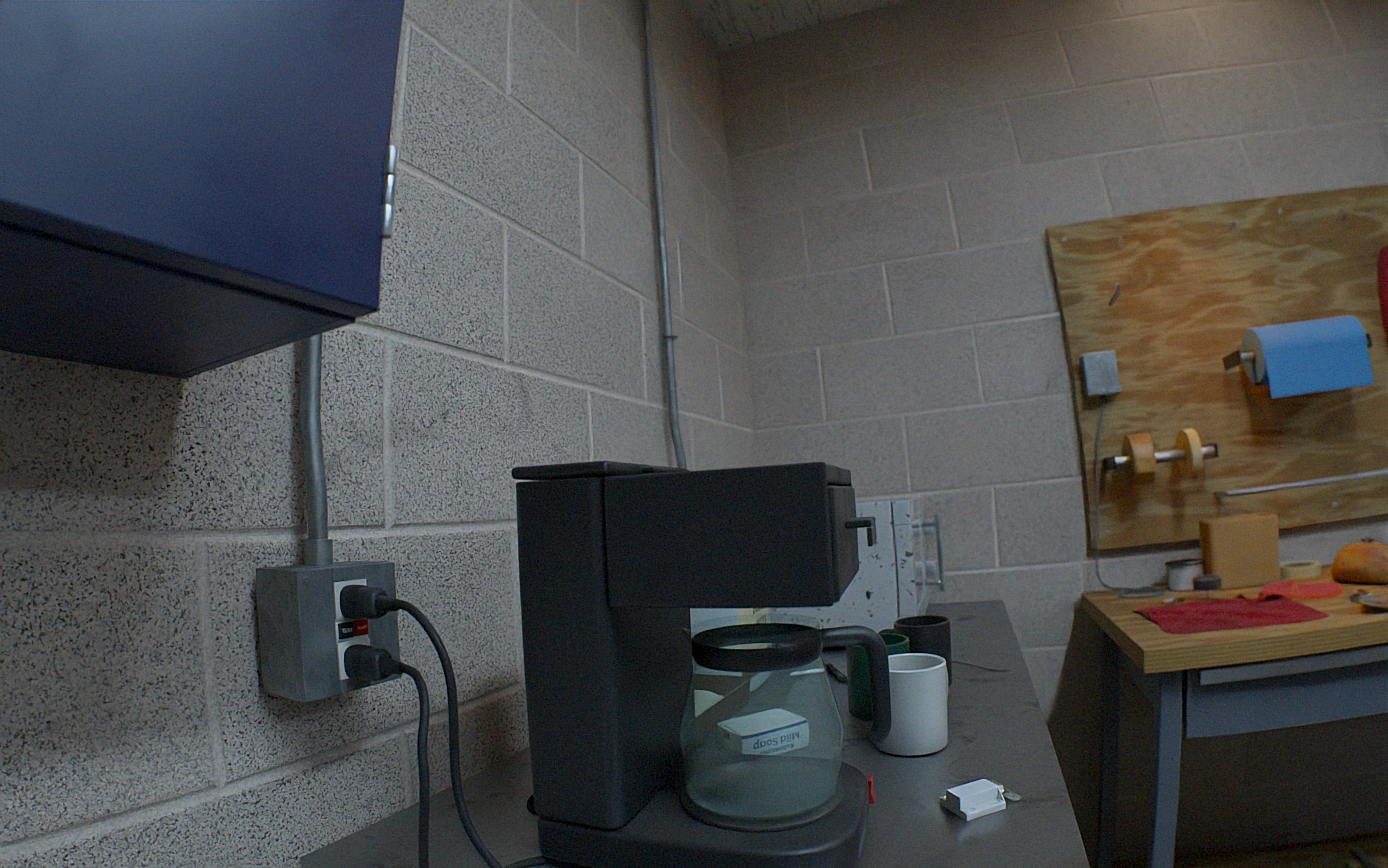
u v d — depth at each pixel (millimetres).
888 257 1689
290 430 543
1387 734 1005
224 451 481
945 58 1658
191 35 247
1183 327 1326
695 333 1479
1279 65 1245
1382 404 1086
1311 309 1183
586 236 1074
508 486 820
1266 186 1264
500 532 794
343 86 335
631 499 470
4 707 296
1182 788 1224
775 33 1885
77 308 280
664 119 1468
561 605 481
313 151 315
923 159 1667
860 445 1676
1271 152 1259
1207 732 816
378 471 632
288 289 303
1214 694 820
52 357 355
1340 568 934
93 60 205
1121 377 1385
